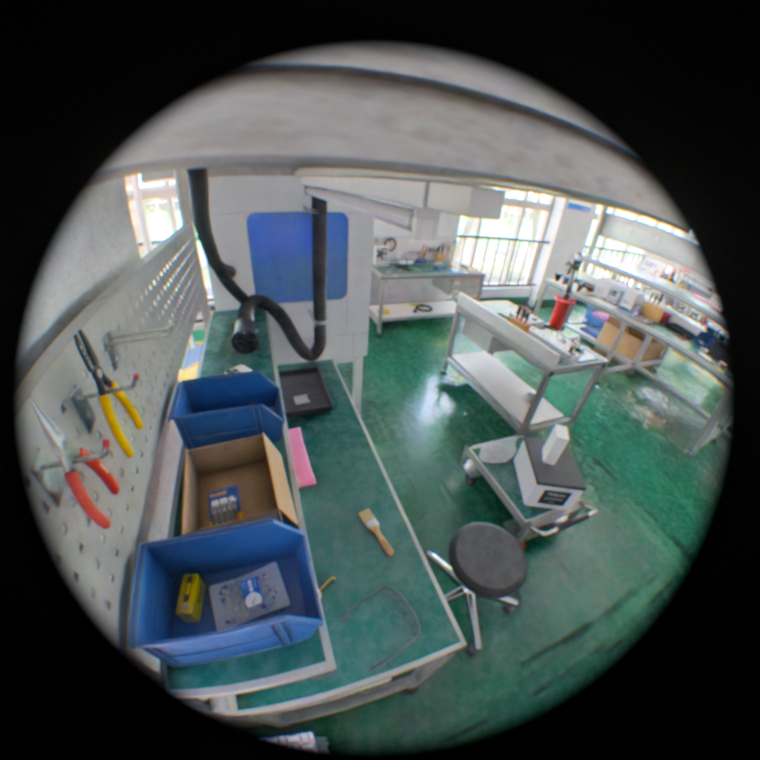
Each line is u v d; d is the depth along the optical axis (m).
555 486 1.506
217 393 0.785
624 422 2.756
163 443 0.803
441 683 1.192
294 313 1.624
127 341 0.439
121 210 0.649
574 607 1.453
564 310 3.422
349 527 0.944
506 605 1.430
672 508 1.955
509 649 1.303
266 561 0.521
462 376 2.912
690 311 4.727
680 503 1.988
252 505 0.608
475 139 0.081
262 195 1.262
